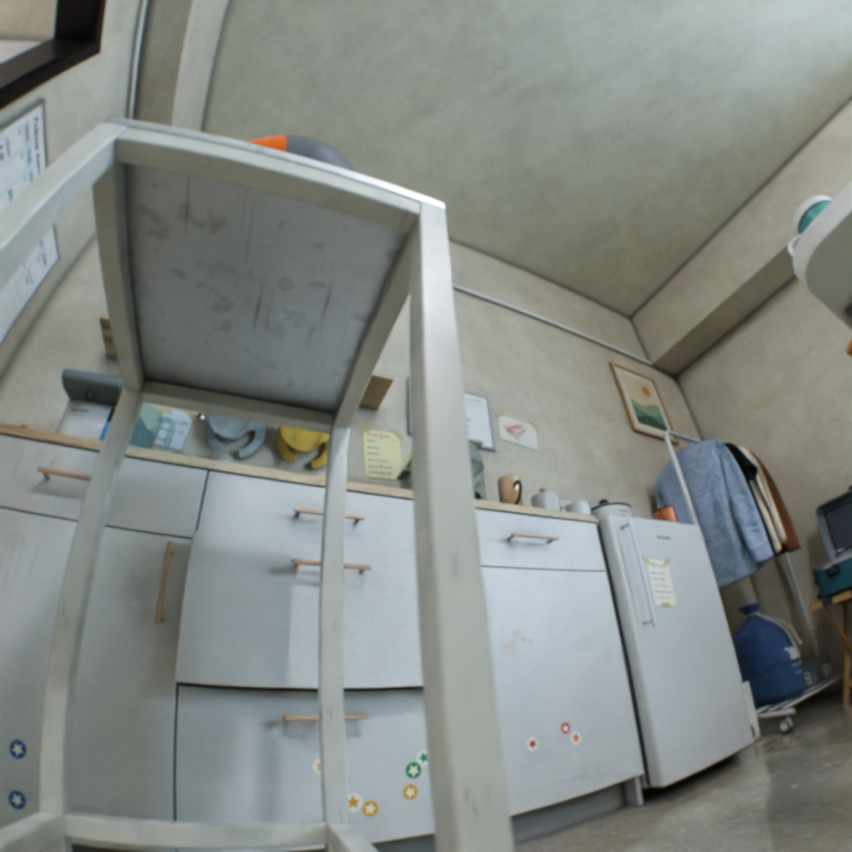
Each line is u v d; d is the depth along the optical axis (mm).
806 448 2312
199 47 1257
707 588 1405
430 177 2291
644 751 1037
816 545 2169
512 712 917
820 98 1780
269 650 703
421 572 248
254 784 616
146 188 345
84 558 434
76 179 240
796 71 1664
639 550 1322
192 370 587
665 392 3090
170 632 672
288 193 368
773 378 2561
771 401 2560
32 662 513
